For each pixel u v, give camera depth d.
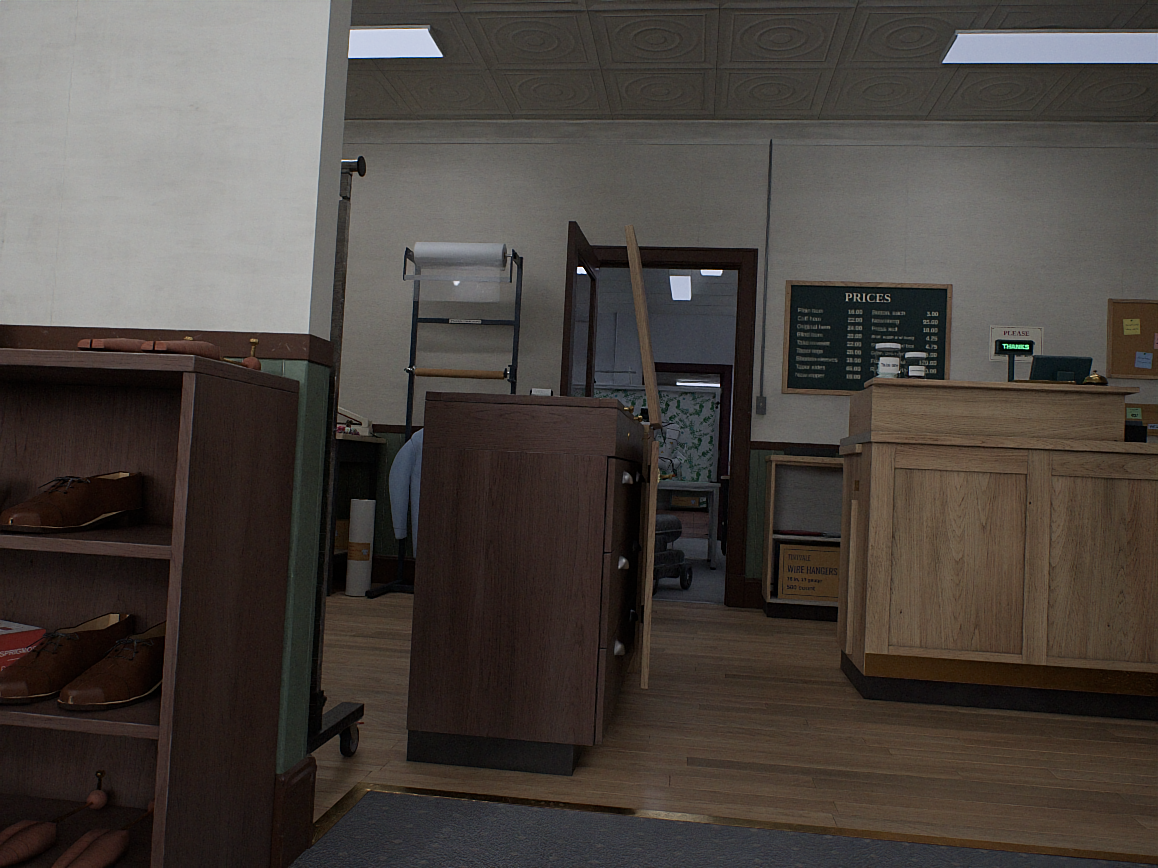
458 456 2.303
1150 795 2.287
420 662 2.287
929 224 5.307
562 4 4.142
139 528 1.567
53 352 1.334
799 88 4.905
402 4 4.212
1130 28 4.085
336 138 1.770
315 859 1.694
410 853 1.742
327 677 3.114
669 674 3.431
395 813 1.937
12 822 1.548
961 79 4.693
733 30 4.304
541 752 2.242
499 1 4.143
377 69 4.918
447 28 4.425
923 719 2.943
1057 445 3.081
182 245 1.724
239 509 1.456
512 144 5.642
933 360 5.253
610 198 5.548
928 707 3.107
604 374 11.200
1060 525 3.110
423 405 5.626
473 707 2.265
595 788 2.153
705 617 4.872
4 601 1.697
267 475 1.547
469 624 2.277
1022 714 3.069
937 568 3.153
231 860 1.477
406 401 5.641
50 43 1.781
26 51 1.787
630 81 4.926
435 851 1.757
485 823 1.908
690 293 9.556
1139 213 5.166
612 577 2.327
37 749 1.673
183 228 1.725
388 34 4.441
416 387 5.638
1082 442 3.072
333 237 1.778
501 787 2.129
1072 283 5.192
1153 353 5.107
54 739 1.670
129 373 1.390
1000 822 2.055
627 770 2.296
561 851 1.786
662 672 3.463
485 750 2.260
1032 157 5.254
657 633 4.306
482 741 2.262
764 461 5.350
